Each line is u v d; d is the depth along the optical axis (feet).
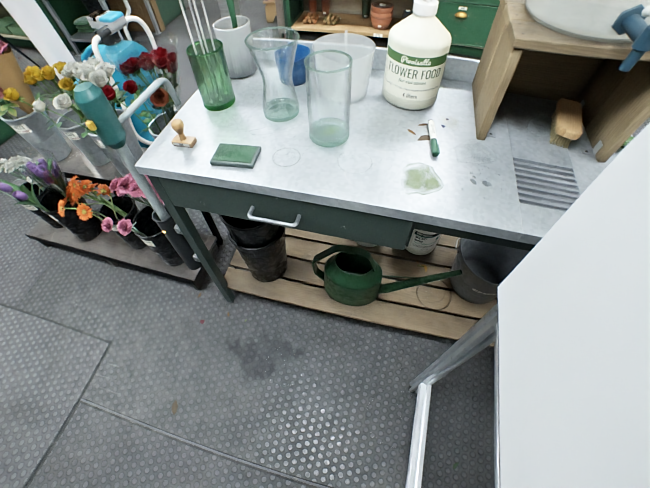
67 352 4.432
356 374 4.244
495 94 2.252
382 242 2.586
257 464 3.649
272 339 4.549
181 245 3.626
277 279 4.575
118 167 4.531
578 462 0.914
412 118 2.779
